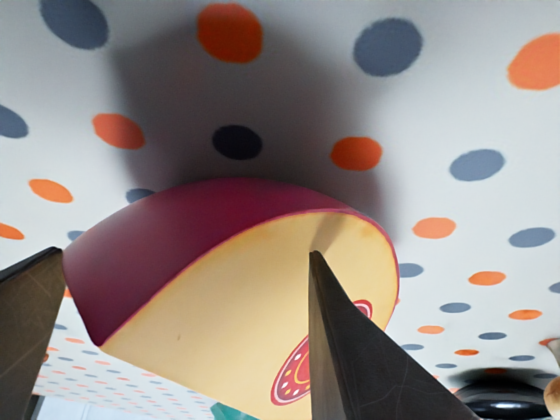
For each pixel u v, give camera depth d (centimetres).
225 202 9.7
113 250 9.4
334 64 10.6
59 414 97.3
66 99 12.4
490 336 26.0
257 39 10.2
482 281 19.9
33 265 9.7
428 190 14.5
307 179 14.6
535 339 25.8
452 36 9.7
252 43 10.3
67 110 12.8
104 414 105.8
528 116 11.4
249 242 9.1
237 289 9.7
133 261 8.9
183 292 8.7
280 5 9.4
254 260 9.6
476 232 16.4
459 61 10.2
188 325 9.3
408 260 18.8
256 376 12.4
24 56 11.2
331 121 12.2
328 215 10.5
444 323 24.9
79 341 36.0
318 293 8.4
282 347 12.4
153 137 13.5
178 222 9.3
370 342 6.7
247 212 9.3
